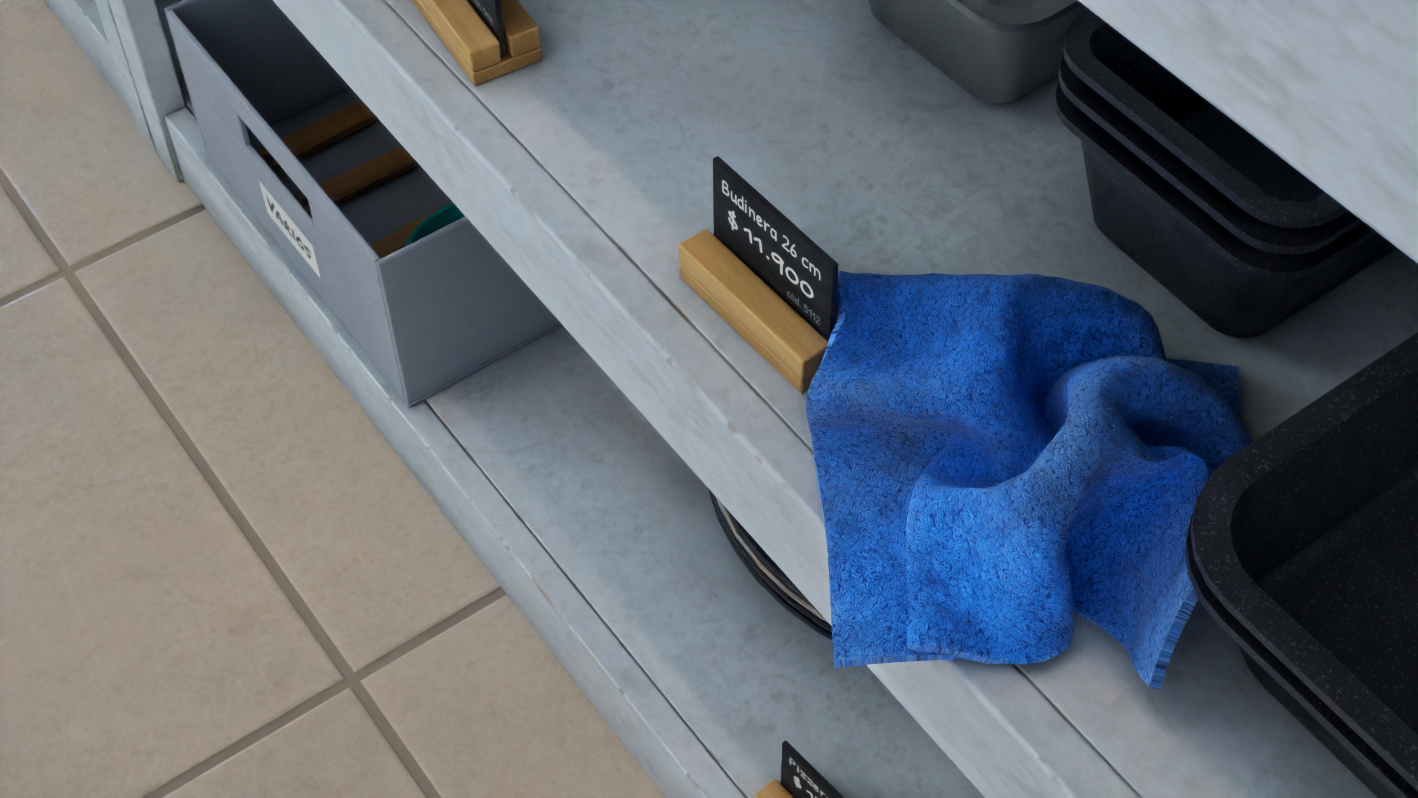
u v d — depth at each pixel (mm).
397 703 1136
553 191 820
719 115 848
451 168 873
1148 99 778
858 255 796
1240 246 701
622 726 1098
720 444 758
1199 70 416
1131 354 729
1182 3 411
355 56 913
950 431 717
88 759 1116
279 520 1218
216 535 1211
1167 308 776
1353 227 693
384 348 1166
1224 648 679
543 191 820
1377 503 698
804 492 722
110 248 1365
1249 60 402
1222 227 707
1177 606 640
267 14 1273
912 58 869
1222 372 750
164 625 1171
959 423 703
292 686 1144
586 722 1126
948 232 803
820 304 734
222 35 1262
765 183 822
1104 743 656
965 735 693
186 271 1349
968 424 701
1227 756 653
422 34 883
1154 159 711
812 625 1063
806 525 724
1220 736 657
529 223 821
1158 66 770
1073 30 735
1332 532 690
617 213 812
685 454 796
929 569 684
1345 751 634
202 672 1151
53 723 1131
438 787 1102
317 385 1285
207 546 1206
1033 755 655
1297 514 671
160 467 1245
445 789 1101
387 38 882
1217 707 664
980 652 669
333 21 916
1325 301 777
